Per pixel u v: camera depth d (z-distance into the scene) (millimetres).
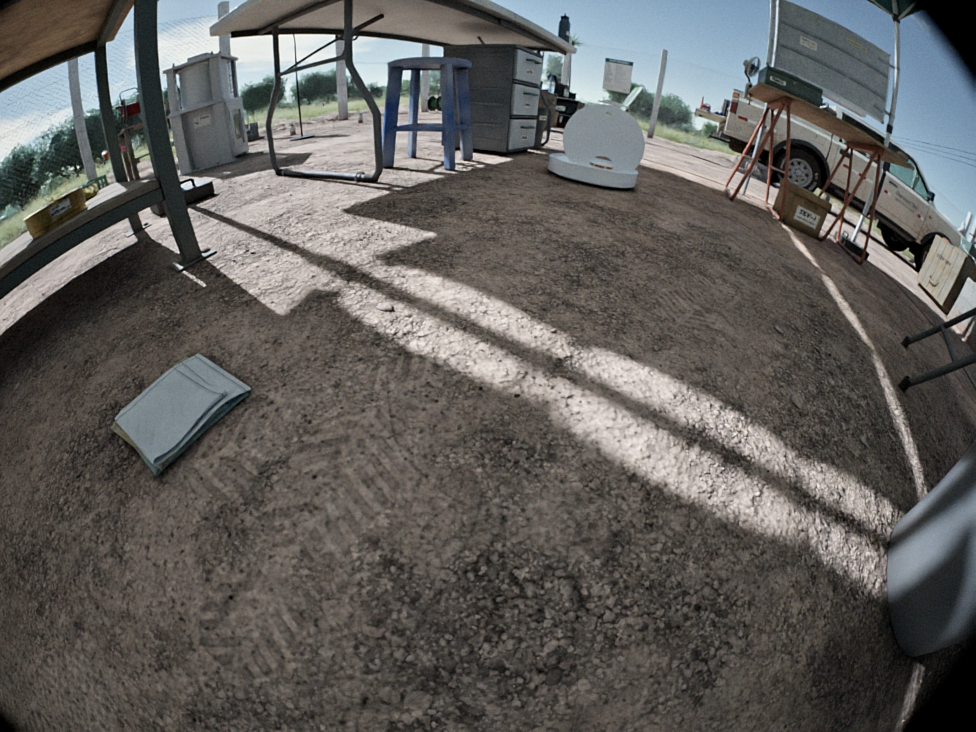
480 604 209
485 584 220
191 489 255
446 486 283
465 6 778
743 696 116
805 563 193
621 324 464
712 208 1134
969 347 637
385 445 311
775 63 956
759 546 219
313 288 512
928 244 1863
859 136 708
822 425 319
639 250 674
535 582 221
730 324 483
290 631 180
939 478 195
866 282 857
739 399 359
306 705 137
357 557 231
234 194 1038
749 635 158
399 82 970
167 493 248
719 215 1060
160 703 100
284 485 272
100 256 717
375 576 222
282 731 116
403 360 396
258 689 138
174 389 328
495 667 172
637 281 564
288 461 290
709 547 228
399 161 1303
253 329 434
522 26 1031
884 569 147
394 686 158
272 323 445
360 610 200
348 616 195
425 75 5310
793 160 2990
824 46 636
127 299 507
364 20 921
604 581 218
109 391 332
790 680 109
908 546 127
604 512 263
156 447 259
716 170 2701
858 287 772
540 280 544
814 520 225
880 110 632
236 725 109
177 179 486
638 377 385
